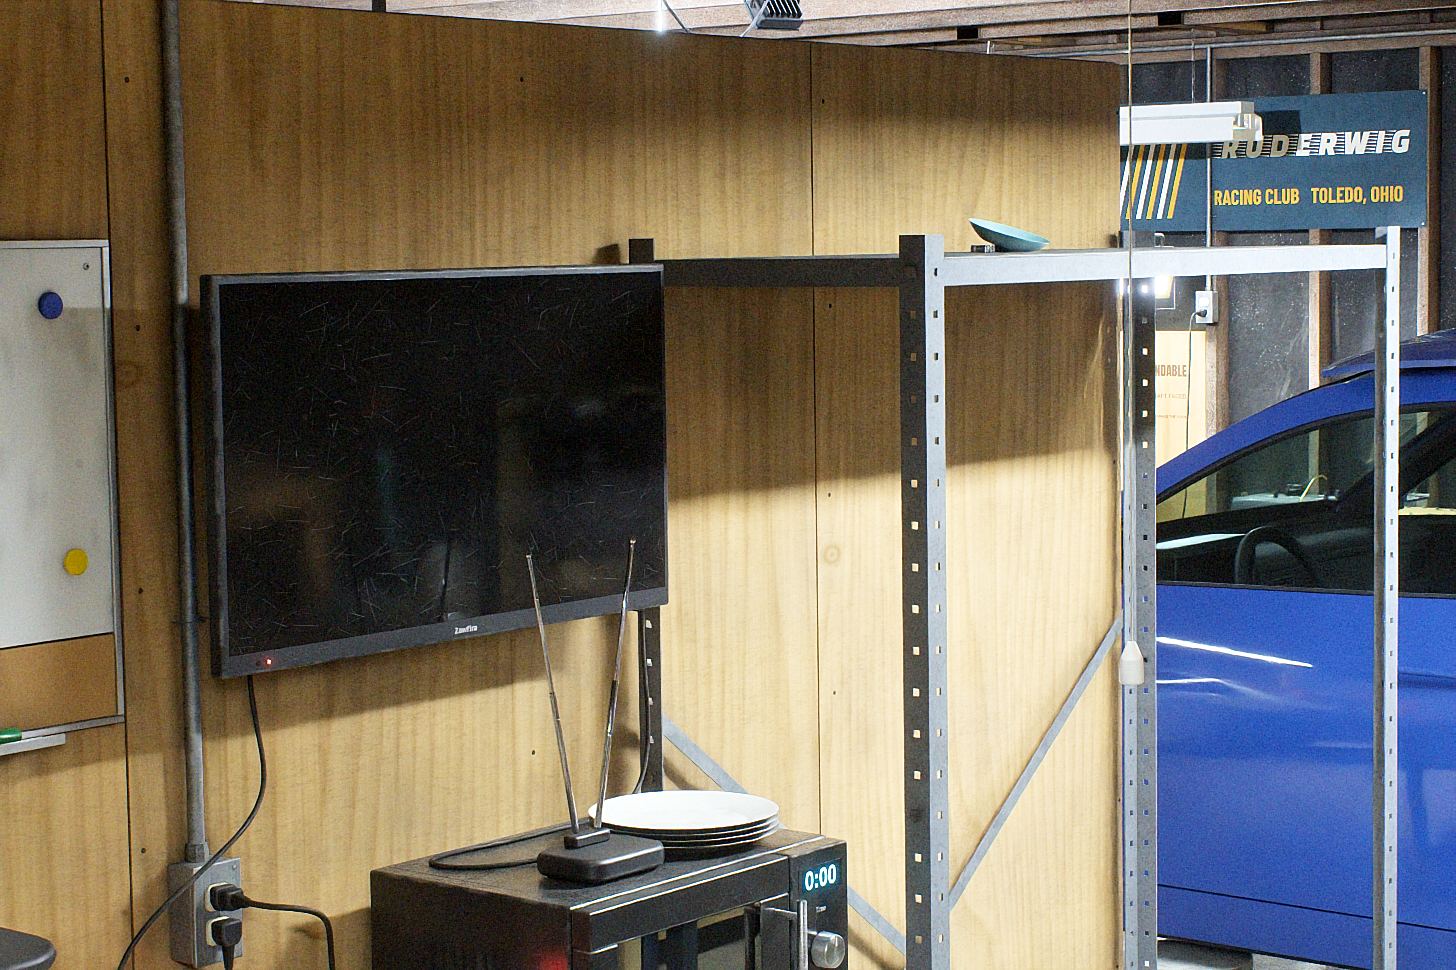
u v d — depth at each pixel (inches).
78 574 118.03
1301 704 220.83
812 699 158.06
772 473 154.45
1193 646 227.31
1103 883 182.54
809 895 132.27
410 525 126.99
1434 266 378.76
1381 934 172.38
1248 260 154.87
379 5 136.38
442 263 134.45
